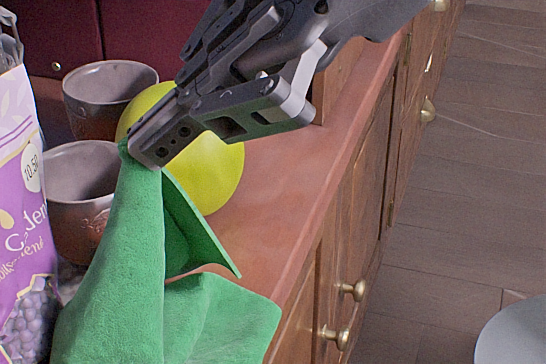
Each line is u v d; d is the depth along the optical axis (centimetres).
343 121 73.9
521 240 149.7
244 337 50.1
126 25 74.2
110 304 43.8
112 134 63.4
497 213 156.6
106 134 63.4
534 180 166.0
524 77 204.0
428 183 164.8
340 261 91.0
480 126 183.8
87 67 67.1
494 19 234.1
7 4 76.8
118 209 43.5
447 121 185.5
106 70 67.9
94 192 58.8
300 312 74.7
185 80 41.2
